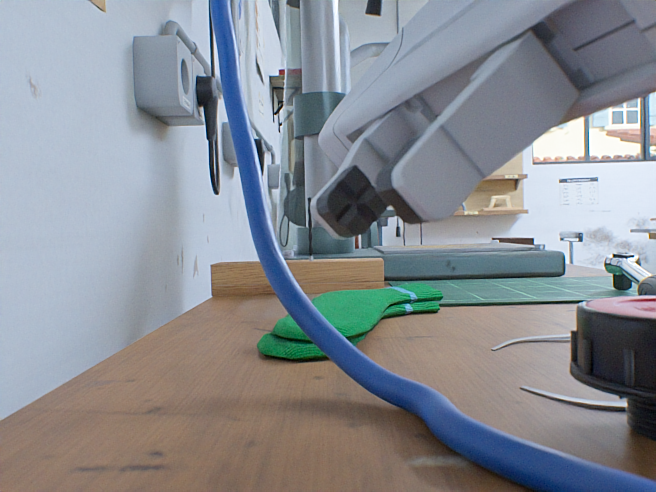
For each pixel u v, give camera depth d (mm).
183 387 286
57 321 452
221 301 622
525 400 250
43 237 433
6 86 389
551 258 786
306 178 904
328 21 883
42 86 438
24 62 413
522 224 4550
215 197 1082
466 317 474
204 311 550
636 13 122
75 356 481
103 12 562
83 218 504
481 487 169
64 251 467
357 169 191
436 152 145
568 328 414
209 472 185
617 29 136
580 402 241
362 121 227
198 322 485
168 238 764
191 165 902
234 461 193
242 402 258
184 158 860
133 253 628
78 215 494
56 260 453
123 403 262
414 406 227
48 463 195
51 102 452
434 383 281
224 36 341
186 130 876
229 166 1242
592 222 4545
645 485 130
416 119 208
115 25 593
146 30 694
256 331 435
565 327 418
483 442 178
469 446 182
